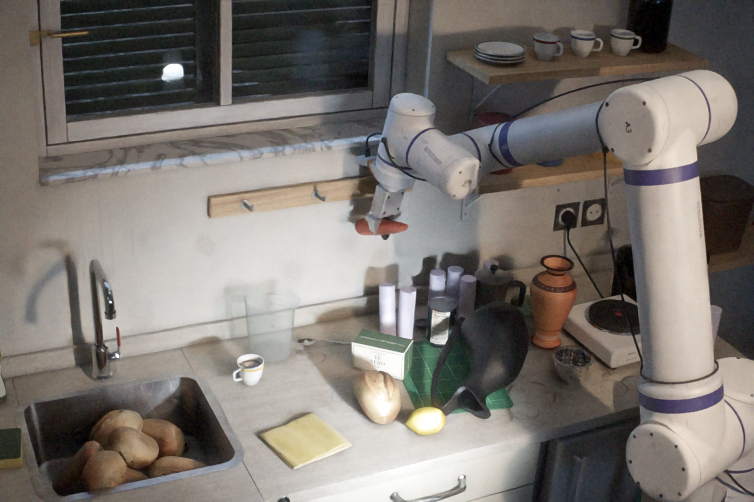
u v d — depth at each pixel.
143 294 2.408
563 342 2.612
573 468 2.391
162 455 2.273
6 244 2.212
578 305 2.650
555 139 2.132
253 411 2.286
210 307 2.498
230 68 2.390
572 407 2.362
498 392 2.397
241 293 2.518
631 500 2.542
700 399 1.847
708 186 2.879
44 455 2.309
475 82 2.531
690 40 2.762
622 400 2.395
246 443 2.183
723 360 2.062
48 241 2.252
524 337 2.385
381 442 2.214
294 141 2.438
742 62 2.876
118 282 2.367
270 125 2.493
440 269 2.623
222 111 2.428
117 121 2.330
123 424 2.278
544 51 2.421
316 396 2.351
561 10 2.550
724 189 2.867
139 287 2.395
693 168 1.788
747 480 2.039
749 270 3.268
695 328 1.834
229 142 2.413
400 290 2.519
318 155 2.444
